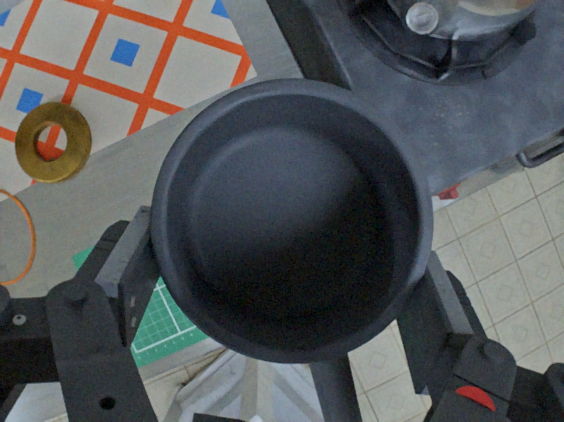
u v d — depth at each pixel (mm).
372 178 142
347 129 129
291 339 118
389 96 448
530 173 1298
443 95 449
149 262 113
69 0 440
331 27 448
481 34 385
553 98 451
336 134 139
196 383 1133
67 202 438
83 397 60
